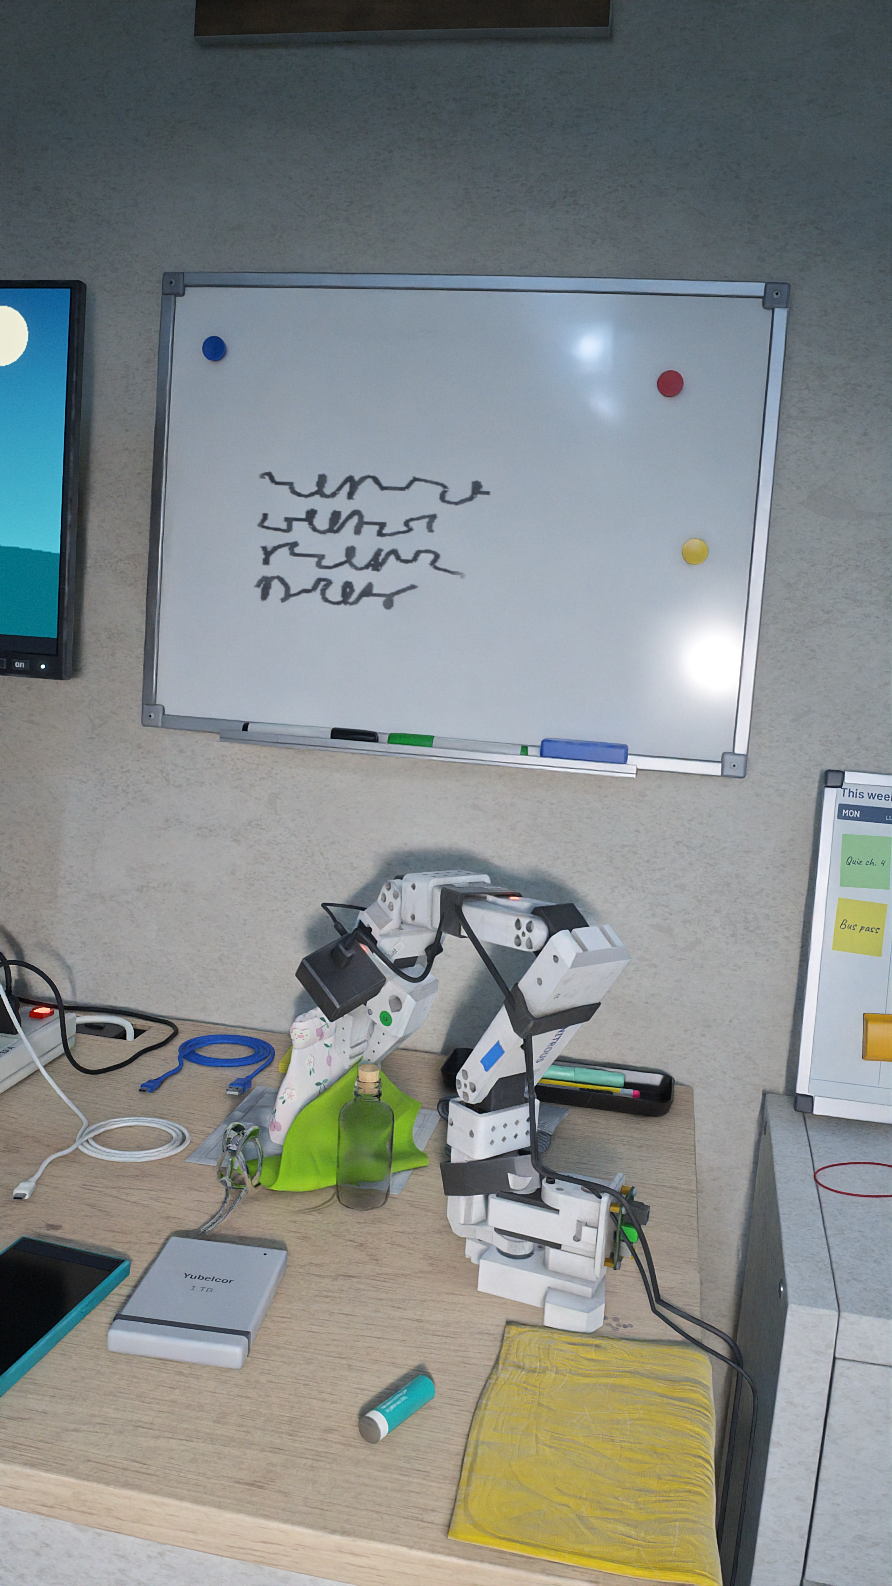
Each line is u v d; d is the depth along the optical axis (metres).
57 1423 0.604
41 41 1.199
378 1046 0.882
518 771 1.187
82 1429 0.601
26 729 1.279
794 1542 0.776
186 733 1.246
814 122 1.076
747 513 1.112
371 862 1.224
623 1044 1.196
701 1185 1.197
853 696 1.123
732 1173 1.190
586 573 1.144
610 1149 0.998
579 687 1.156
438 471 1.159
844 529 1.109
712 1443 0.629
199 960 1.270
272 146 1.168
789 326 1.099
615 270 1.122
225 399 1.190
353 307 1.158
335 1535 0.543
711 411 1.108
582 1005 0.741
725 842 1.158
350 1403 0.640
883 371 1.088
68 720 1.269
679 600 1.131
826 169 1.078
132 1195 0.858
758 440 1.103
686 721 1.141
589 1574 0.528
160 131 1.186
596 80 1.107
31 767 1.282
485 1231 0.778
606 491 1.133
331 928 1.239
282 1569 0.550
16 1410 0.611
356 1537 0.542
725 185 1.096
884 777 1.059
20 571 1.008
